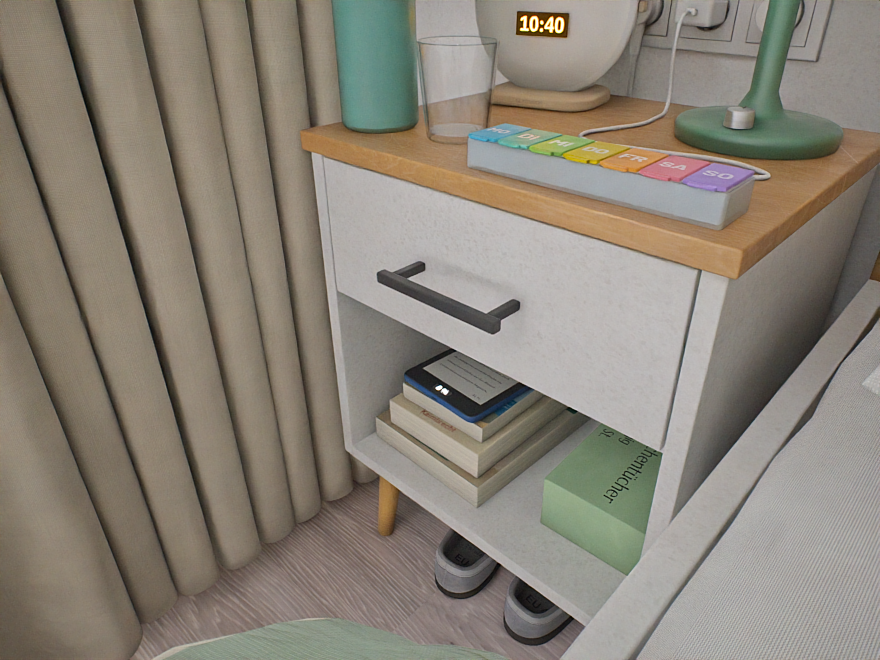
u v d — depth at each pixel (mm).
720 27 645
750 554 235
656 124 587
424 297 476
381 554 810
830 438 291
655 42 697
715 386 408
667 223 368
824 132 488
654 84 724
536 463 716
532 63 650
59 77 446
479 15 667
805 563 225
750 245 340
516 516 648
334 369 748
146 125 496
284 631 147
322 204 599
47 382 521
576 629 719
